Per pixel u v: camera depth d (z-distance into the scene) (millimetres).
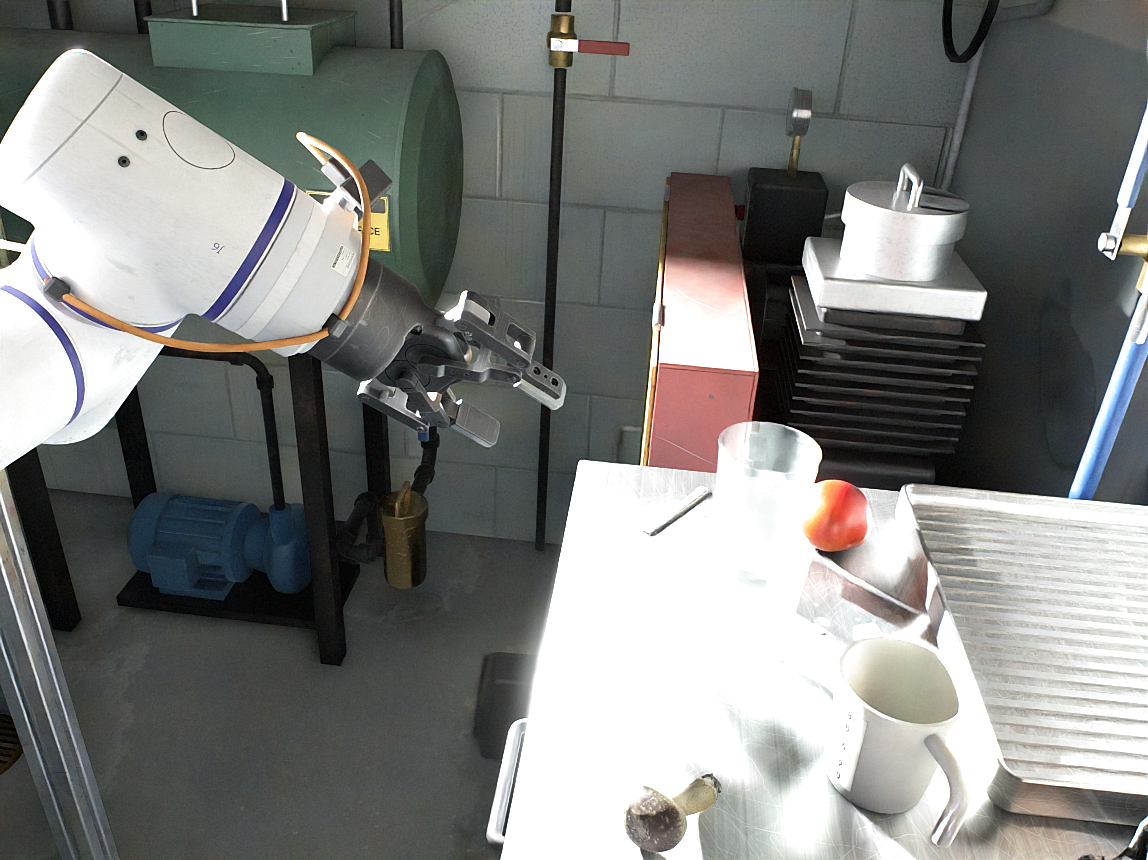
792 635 639
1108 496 1011
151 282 544
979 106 1556
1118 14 1085
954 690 509
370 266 598
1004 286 1374
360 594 2025
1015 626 632
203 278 539
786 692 592
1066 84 1216
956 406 1012
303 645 1880
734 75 1677
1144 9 1024
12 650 876
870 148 1711
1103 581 679
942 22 1564
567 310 1930
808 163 1736
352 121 1348
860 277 960
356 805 1558
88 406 582
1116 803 502
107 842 1042
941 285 952
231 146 552
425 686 1801
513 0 1657
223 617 1931
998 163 1444
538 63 1704
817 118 1696
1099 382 1057
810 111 1554
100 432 2208
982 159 1519
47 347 533
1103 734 549
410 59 1409
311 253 558
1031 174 1309
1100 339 1064
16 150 483
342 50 1437
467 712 1749
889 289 953
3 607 841
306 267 557
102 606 1946
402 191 1356
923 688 531
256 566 1915
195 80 1382
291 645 1878
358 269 577
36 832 1476
